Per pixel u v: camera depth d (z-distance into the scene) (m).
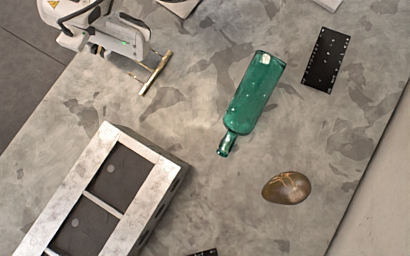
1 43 1.573
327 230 0.534
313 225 0.536
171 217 0.542
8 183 0.559
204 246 0.531
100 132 0.483
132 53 0.521
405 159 0.458
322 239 0.531
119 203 0.469
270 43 0.615
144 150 0.476
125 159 0.484
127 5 0.639
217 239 0.533
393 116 0.592
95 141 0.480
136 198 0.459
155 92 0.595
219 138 0.573
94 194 0.468
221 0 0.639
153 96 0.593
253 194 0.549
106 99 0.593
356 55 0.607
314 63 0.593
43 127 0.582
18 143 0.575
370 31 0.619
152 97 0.593
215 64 0.606
